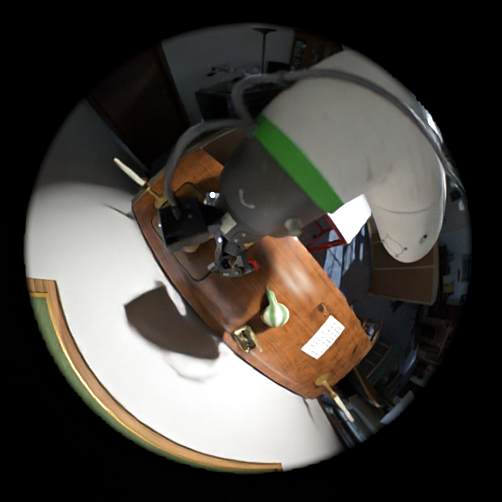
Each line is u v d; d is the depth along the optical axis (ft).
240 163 0.264
